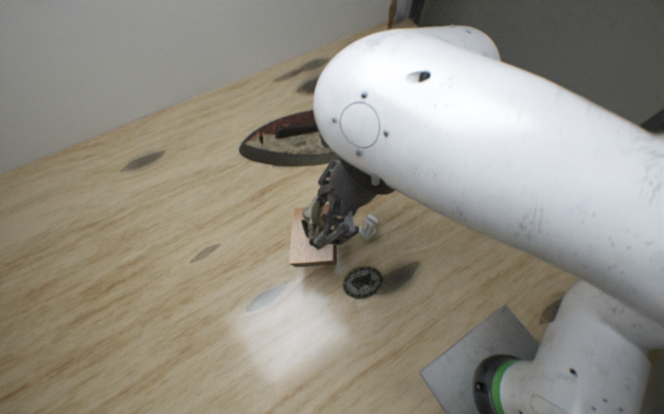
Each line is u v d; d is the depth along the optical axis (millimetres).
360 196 416
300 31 1001
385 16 1153
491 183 164
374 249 778
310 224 500
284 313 705
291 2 906
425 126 171
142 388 633
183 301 709
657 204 141
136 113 912
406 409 633
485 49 264
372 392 644
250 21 883
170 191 829
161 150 885
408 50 179
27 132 789
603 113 159
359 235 793
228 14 834
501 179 161
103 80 792
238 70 988
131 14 714
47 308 692
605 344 456
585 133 150
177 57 849
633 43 1287
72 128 844
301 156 850
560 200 154
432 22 2077
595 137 150
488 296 737
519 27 1631
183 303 707
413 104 173
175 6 750
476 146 162
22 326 675
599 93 1480
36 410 610
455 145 166
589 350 458
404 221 815
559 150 151
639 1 1210
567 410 426
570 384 443
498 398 561
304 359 666
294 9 928
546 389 458
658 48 1233
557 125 152
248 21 879
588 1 1340
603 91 1462
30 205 798
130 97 865
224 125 931
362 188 403
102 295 708
